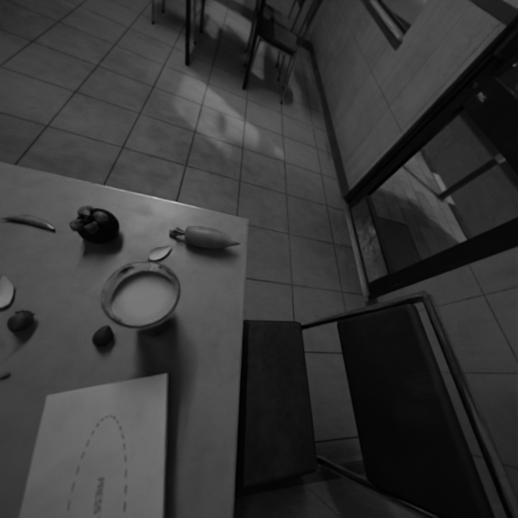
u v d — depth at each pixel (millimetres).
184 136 1617
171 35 2210
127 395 239
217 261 431
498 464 309
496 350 844
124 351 314
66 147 1236
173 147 1528
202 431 304
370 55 1931
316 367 1176
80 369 288
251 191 1607
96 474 206
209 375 338
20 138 1164
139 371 309
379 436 449
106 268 354
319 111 2647
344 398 1154
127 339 321
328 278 1492
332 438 1045
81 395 227
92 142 1312
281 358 669
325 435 1040
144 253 387
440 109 1261
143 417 236
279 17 2245
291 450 570
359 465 1013
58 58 1520
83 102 1424
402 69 1543
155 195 1302
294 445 577
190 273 400
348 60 2284
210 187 1483
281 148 1999
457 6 1226
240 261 449
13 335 280
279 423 588
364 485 468
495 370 837
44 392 267
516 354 791
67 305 314
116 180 1254
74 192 391
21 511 183
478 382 879
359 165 1828
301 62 3184
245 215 1482
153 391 249
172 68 1955
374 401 472
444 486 348
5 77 1300
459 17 1204
